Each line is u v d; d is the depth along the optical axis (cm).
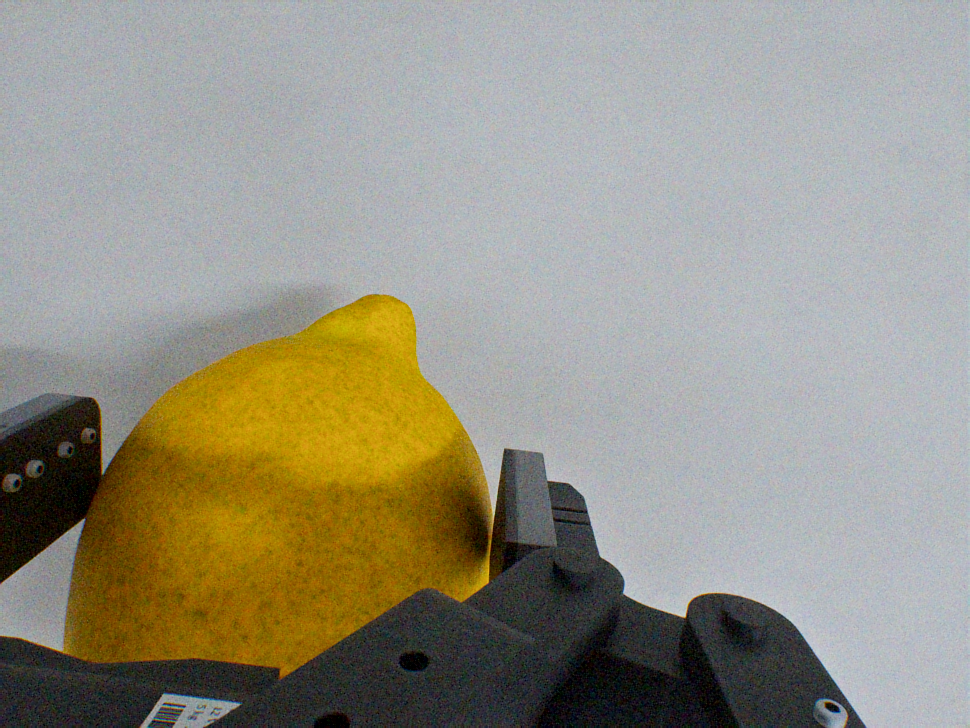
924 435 20.7
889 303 21.3
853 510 19.9
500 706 5.8
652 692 7.6
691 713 7.4
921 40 23.4
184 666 6.3
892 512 20.1
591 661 7.7
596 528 18.5
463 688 5.4
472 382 18.6
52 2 18.5
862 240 21.5
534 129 20.3
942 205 22.3
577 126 20.6
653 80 21.3
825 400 20.3
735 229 20.8
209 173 18.4
